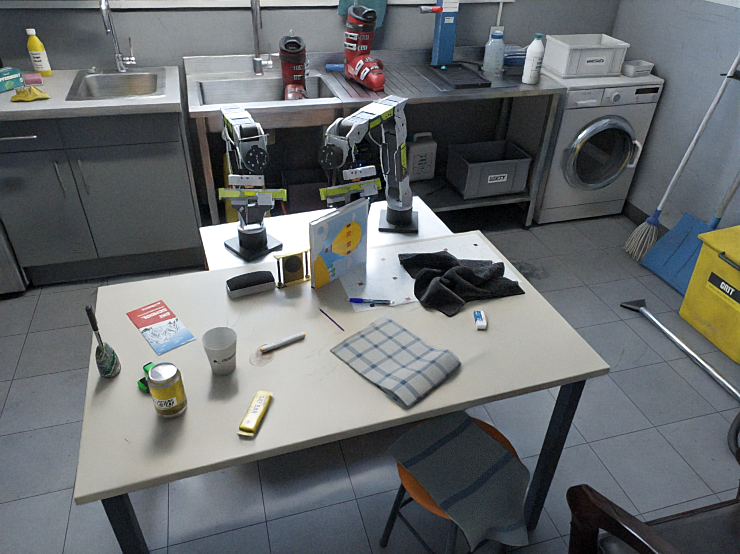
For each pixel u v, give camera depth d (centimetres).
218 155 322.2
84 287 281.1
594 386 234.9
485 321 148.0
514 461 147.5
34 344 246.0
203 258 299.2
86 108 233.1
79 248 270.0
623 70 317.9
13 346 244.6
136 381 128.5
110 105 235.4
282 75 277.0
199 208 284.3
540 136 330.5
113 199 261.3
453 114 350.1
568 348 142.2
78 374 231.9
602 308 279.5
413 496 139.5
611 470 200.9
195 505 184.8
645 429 216.9
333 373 132.4
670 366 246.4
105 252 274.8
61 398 221.0
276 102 258.7
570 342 144.2
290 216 204.5
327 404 124.4
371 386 129.3
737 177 268.4
